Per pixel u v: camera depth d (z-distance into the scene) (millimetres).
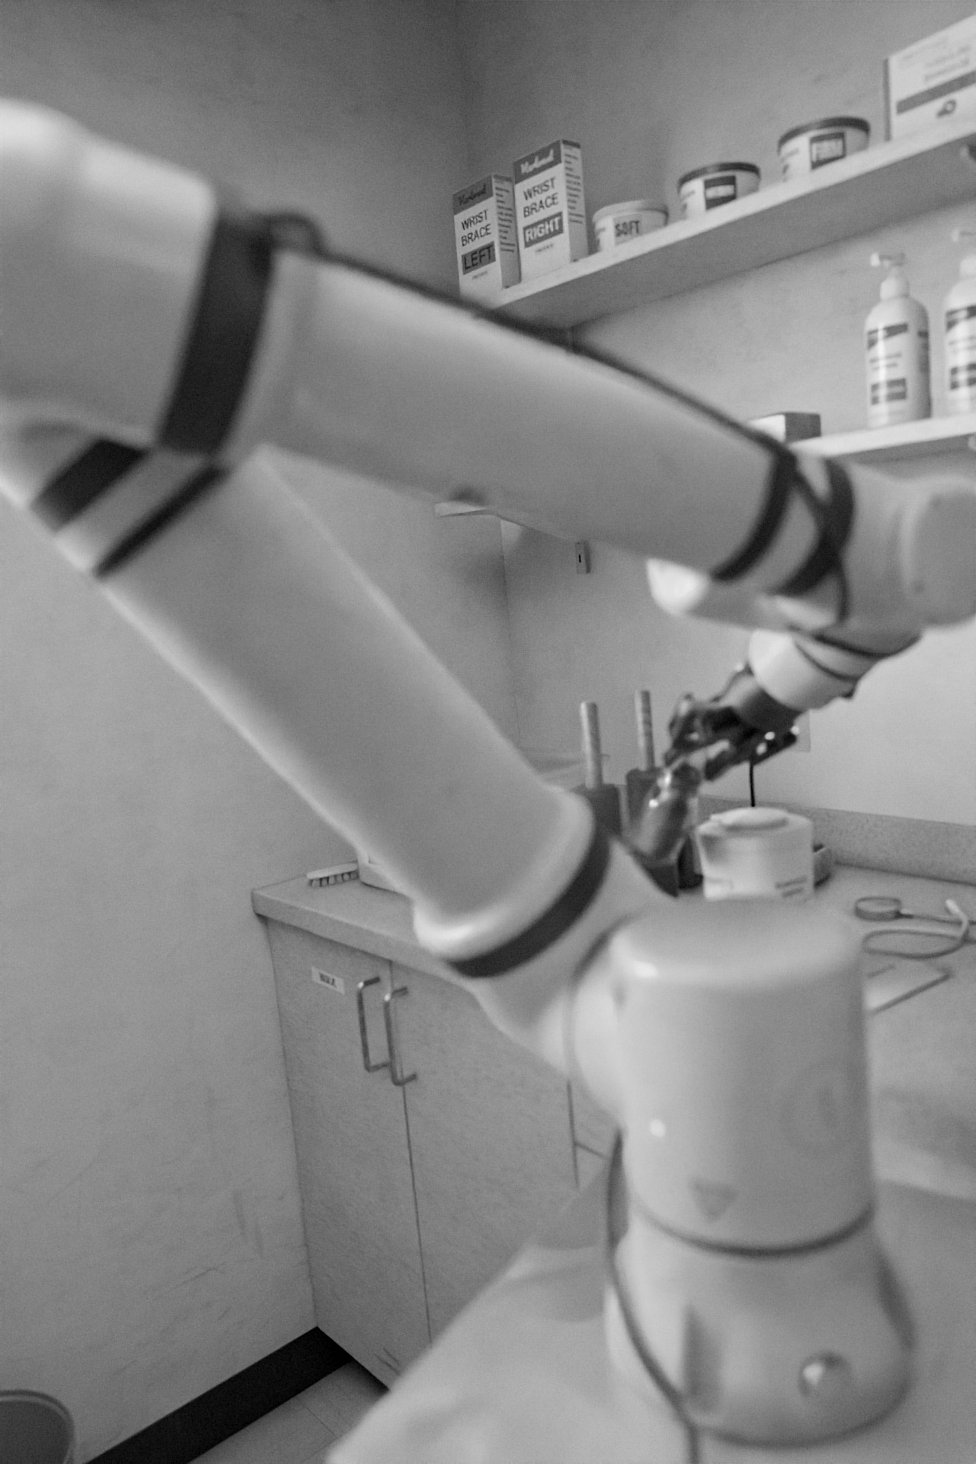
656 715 1897
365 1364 1810
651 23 1680
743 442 656
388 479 602
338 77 1834
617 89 1747
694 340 1714
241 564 656
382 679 702
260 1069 1833
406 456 581
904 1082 971
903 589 706
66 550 669
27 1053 1582
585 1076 753
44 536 1561
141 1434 1721
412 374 558
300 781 733
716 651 1779
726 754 1137
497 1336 759
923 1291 766
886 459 1464
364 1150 1697
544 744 2125
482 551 2091
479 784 738
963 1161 903
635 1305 703
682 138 1671
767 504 657
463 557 2061
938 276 1415
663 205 1543
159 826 1695
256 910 1794
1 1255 1573
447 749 726
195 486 639
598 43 1761
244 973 1804
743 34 1567
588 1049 737
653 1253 693
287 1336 1894
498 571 2119
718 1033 633
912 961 1236
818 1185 645
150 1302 1726
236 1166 1813
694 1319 672
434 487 606
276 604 667
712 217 1377
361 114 1867
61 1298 1633
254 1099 1829
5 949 1555
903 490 715
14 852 1556
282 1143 1868
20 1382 1599
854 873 1592
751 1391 644
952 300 1221
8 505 1527
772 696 1008
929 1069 990
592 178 1814
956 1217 845
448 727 729
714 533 657
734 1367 649
